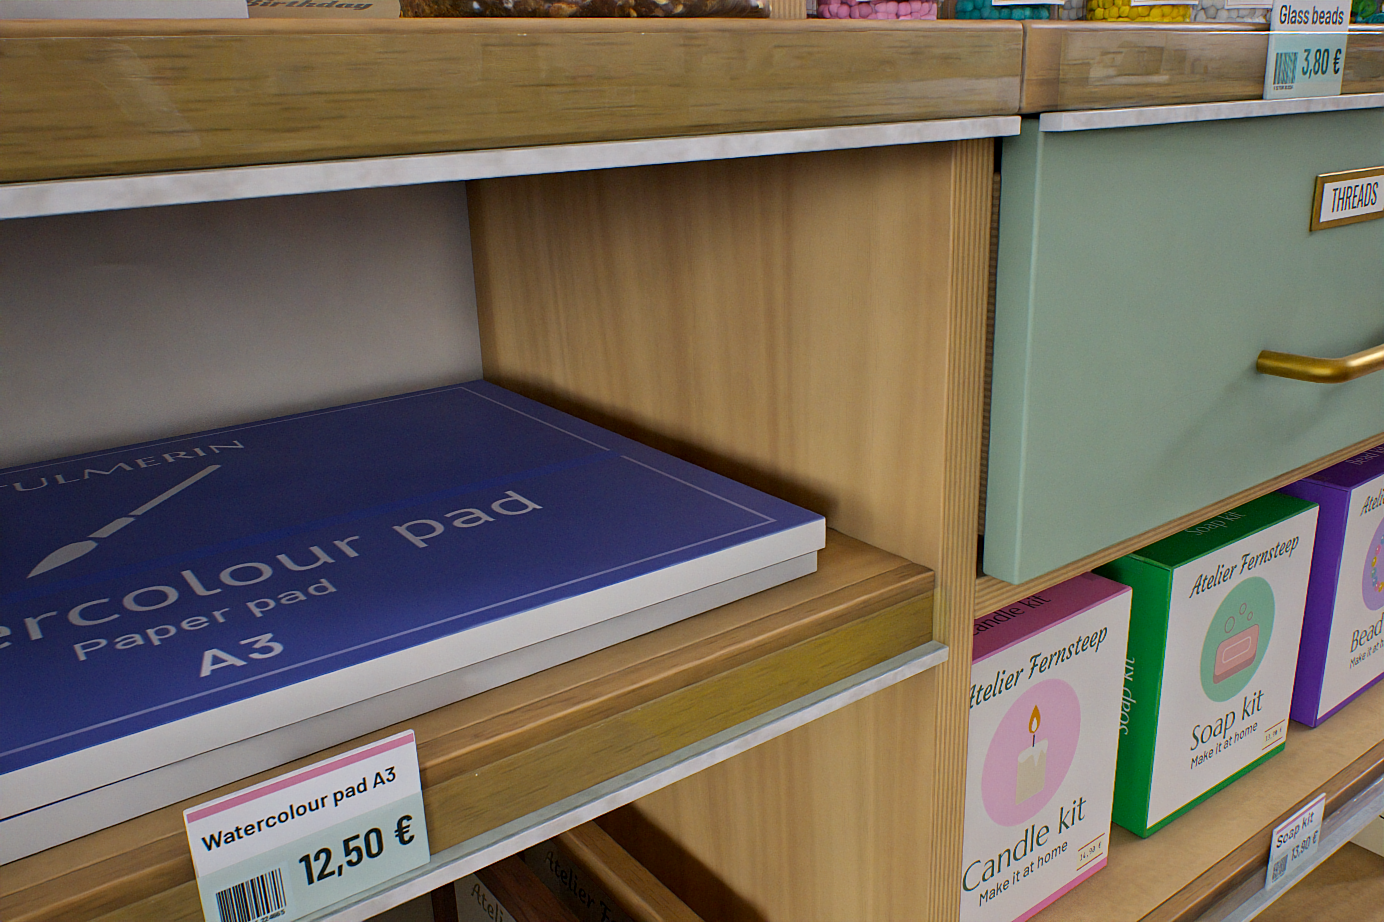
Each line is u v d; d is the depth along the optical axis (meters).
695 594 0.414
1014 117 0.370
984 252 0.418
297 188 0.243
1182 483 0.503
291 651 0.344
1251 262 0.496
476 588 0.383
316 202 0.659
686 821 0.652
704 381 0.547
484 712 0.356
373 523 0.445
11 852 0.291
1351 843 1.144
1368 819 0.773
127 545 0.433
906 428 0.444
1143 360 0.463
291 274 0.660
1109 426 0.460
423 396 0.633
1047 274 0.414
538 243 0.650
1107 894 0.669
